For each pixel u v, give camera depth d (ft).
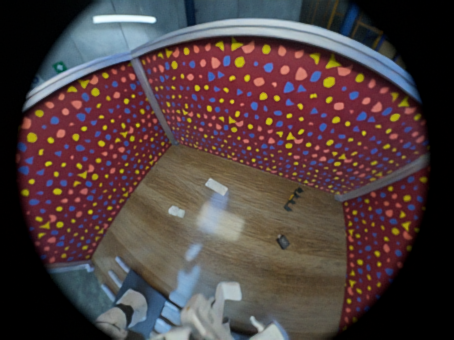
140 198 2.090
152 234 1.652
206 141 2.509
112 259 1.226
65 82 0.484
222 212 1.973
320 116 1.025
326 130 1.108
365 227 1.078
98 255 1.194
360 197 1.417
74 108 0.731
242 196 2.168
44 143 0.483
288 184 2.299
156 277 1.193
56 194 0.671
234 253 1.517
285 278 1.185
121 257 1.291
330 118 0.971
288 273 1.229
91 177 1.194
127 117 1.576
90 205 1.204
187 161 2.749
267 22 0.502
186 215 1.925
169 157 2.844
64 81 0.470
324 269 1.140
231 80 1.172
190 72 1.242
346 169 1.349
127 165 1.883
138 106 1.704
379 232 0.788
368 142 0.848
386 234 0.661
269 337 0.312
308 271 1.186
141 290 0.968
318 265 1.211
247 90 1.207
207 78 1.252
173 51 1.025
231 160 2.751
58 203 0.692
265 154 2.048
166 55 1.089
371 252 0.764
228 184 2.344
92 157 1.162
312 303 0.823
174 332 0.247
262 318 0.816
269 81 1.009
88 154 1.090
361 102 0.638
